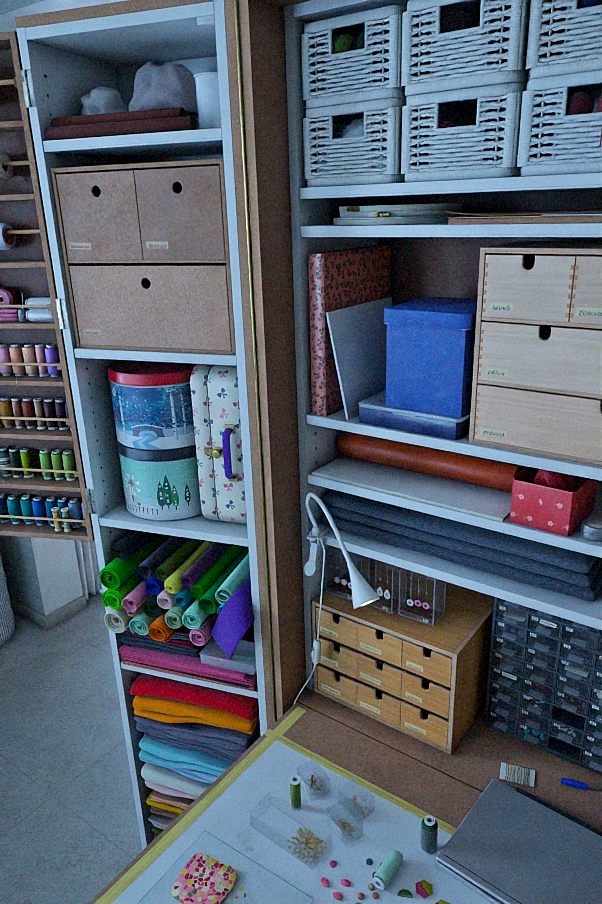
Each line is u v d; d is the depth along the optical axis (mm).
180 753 1666
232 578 1462
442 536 1268
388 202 1382
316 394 1298
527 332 1028
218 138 1120
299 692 1499
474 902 1069
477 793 1268
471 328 1084
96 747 2427
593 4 860
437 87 992
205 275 1219
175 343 1287
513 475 1200
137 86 1255
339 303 1269
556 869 1093
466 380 1120
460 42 957
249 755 1372
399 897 1081
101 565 1537
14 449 1524
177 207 1192
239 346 1235
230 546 1649
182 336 1277
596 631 1222
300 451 1355
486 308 1055
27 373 1476
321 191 1152
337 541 1371
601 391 989
